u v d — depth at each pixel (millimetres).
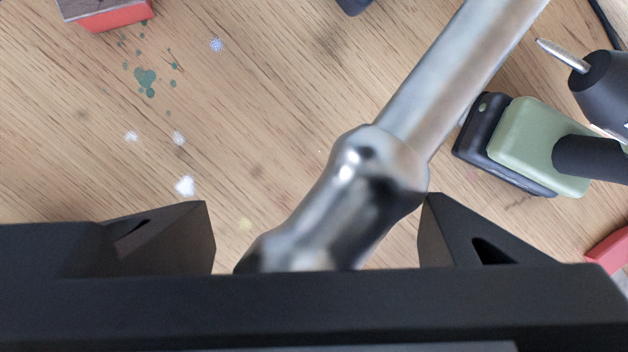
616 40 445
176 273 74
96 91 366
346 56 401
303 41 392
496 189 450
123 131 375
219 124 389
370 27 401
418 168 86
